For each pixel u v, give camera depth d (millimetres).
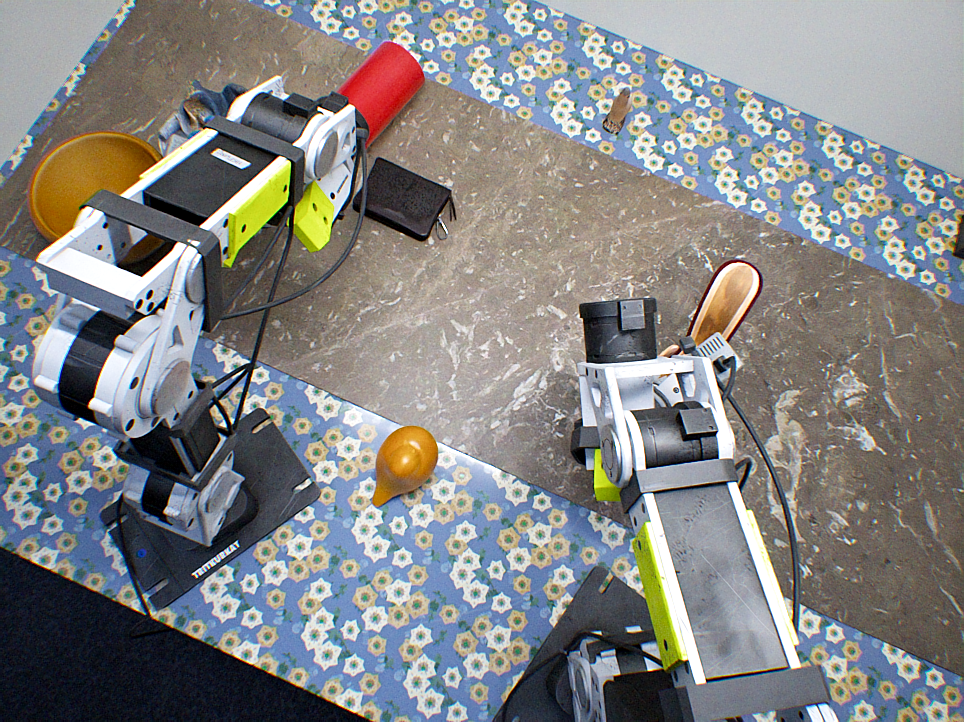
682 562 455
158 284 451
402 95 951
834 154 1045
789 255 989
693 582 448
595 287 952
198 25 1018
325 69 1014
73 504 827
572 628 822
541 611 835
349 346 903
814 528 885
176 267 464
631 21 1039
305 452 865
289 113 596
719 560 457
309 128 594
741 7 946
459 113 1011
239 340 894
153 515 684
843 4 885
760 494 891
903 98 969
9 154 938
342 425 877
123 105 973
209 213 501
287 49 1018
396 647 812
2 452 837
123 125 965
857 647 852
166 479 663
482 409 894
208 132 563
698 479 480
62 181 866
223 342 892
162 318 471
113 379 464
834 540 883
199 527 749
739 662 424
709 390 516
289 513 833
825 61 967
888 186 1036
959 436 934
